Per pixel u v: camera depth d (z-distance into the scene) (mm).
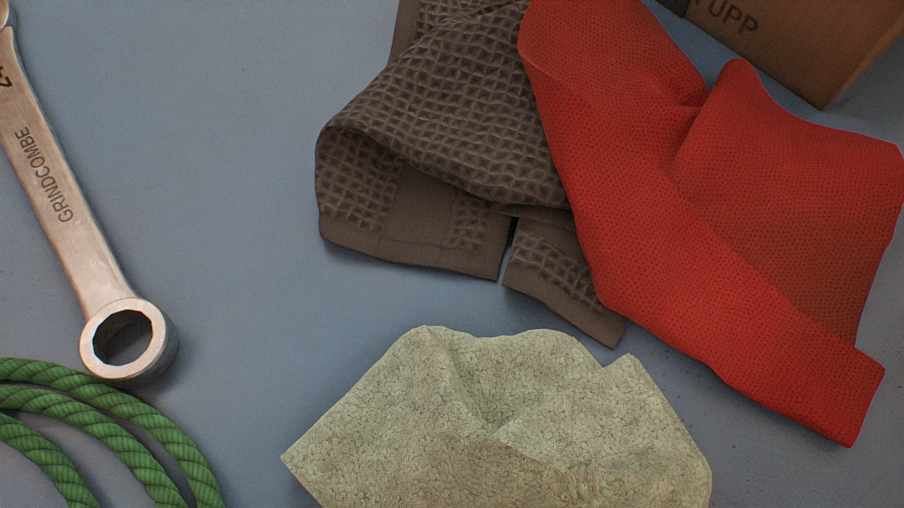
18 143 359
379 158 353
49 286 334
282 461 298
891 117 374
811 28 348
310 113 378
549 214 335
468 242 338
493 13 351
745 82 349
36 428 305
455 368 278
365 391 288
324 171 343
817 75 362
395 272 336
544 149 338
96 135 373
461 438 248
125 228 348
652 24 363
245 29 405
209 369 316
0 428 293
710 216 324
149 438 302
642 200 312
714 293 315
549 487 247
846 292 326
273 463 297
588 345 319
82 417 296
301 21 407
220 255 341
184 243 344
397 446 281
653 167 316
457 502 255
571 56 353
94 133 373
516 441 285
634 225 309
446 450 252
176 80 389
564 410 294
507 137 339
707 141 326
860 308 324
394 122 338
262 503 290
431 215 347
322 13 410
